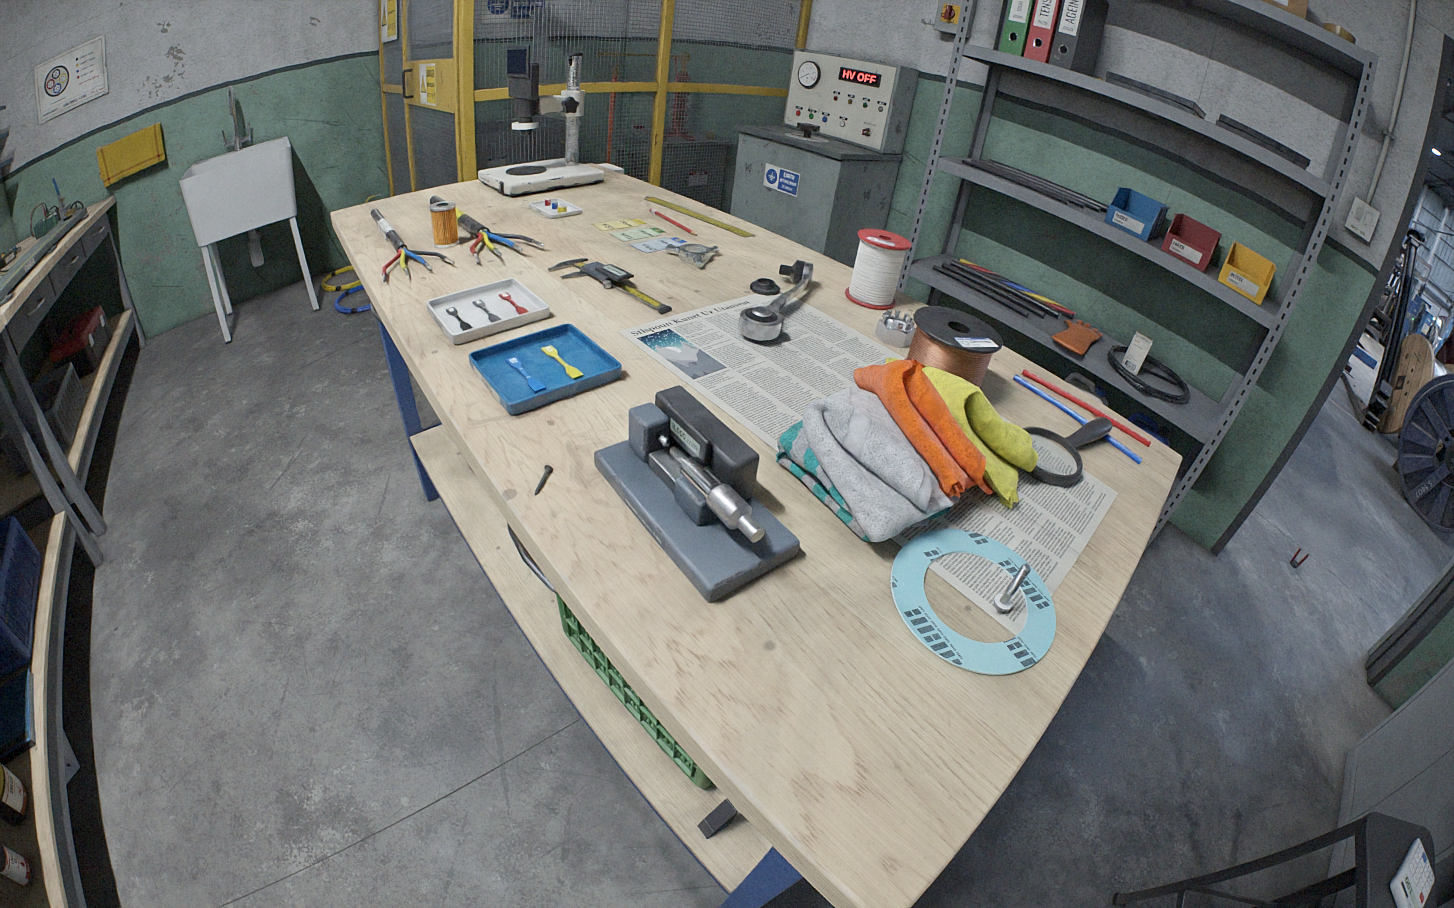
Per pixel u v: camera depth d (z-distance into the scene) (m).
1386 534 2.016
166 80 1.482
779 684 0.347
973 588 0.422
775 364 0.648
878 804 0.289
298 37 1.878
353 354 2.114
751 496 0.452
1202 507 1.741
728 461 0.415
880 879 0.254
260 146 2.012
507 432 0.505
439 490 1.263
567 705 1.155
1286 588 1.624
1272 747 1.100
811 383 0.625
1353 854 0.686
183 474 1.452
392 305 0.681
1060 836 0.980
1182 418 1.454
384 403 1.882
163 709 0.873
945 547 0.451
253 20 1.644
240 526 1.349
